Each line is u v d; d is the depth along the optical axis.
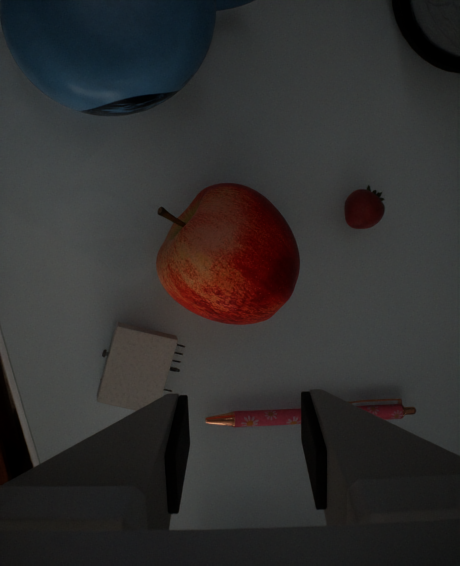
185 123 0.400
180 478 0.131
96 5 0.315
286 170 0.417
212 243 0.337
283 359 0.437
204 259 0.338
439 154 0.434
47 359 0.408
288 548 0.070
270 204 0.360
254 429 0.441
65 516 0.084
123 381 0.401
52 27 0.313
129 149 0.397
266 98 0.407
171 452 0.124
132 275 0.410
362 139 0.423
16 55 0.326
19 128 0.383
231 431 0.439
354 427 0.125
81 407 0.417
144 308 0.414
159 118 0.397
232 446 0.441
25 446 0.948
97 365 0.415
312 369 0.442
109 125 0.392
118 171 0.398
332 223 0.428
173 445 0.127
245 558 0.069
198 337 0.424
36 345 0.406
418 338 0.453
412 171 0.432
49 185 0.392
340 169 0.423
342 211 0.428
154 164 0.401
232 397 0.435
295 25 0.403
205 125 0.403
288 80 0.408
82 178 0.395
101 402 0.401
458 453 0.475
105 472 0.106
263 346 0.433
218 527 0.449
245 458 0.444
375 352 0.449
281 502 0.454
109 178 0.398
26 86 0.380
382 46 0.415
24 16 0.312
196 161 0.405
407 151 0.429
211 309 0.354
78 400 0.416
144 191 0.403
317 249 0.429
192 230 0.342
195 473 0.439
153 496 0.107
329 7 0.405
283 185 0.418
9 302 0.398
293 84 0.409
